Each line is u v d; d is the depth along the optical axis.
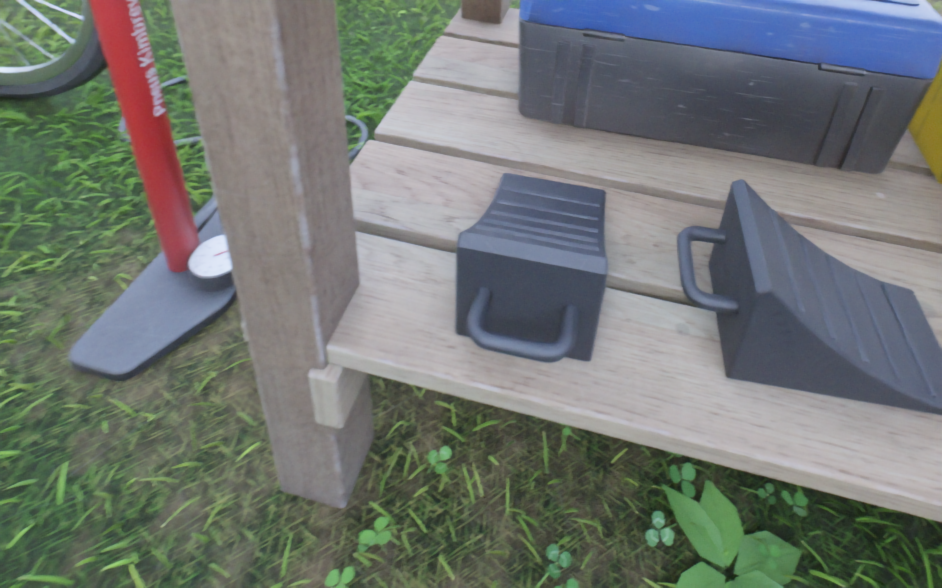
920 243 0.544
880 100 0.566
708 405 0.397
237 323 0.646
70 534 0.480
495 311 0.410
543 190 0.549
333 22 0.353
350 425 0.487
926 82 0.552
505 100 0.683
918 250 0.529
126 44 0.549
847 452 0.378
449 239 0.505
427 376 0.405
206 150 0.344
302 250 0.366
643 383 0.407
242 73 0.312
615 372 0.413
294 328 0.403
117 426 0.550
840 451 0.378
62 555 0.468
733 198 0.449
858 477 0.366
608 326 0.443
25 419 0.550
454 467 0.540
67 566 0.462
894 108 0.571
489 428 0.571
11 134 0.866
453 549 0.489
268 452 0.540
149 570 0.464
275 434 0.472
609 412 0.389
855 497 0.369
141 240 0.731
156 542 0.479
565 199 0.536
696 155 0.622
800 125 0.598
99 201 0.780
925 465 0.374
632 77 0.604
